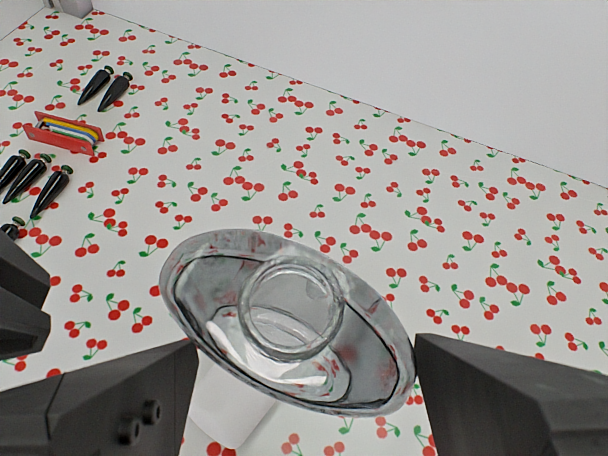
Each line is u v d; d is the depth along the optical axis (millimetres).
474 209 757
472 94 772
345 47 794
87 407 85
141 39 900
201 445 535
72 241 657
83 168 725
